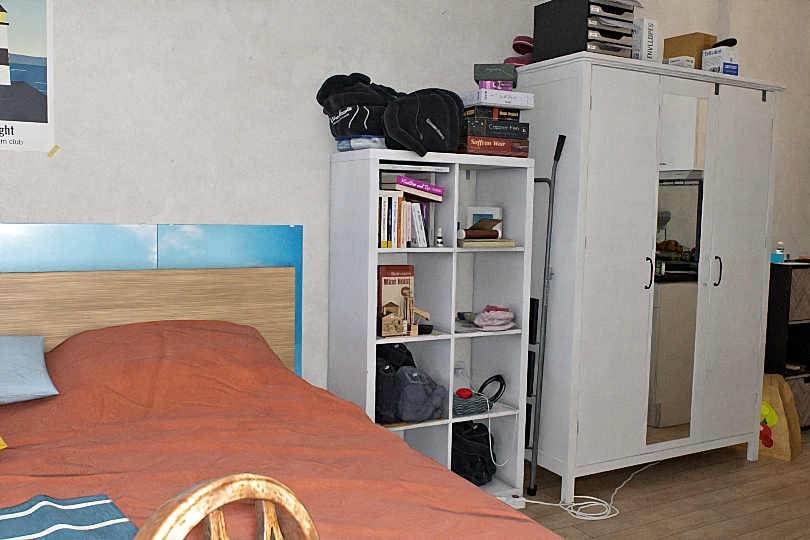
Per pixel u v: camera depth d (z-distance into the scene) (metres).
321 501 1.659
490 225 3.291
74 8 2.674
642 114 3.275
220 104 2.953
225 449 1.981
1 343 2.422
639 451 3.440
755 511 3.197
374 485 1.747
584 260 3.184
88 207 2.753
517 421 3.294
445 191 3.096
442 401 3.051
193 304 2.916
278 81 3.058
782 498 3.349
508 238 3.323
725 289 3.632
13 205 2.634
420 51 3.359
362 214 2.911
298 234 3.133
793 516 3.148
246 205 3.038
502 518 1.587
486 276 3.478
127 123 2.794
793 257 4.763
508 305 3.334
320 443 2.066
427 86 3.390
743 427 3.787
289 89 3.083
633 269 3.325
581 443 3.263
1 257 2.612
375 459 1.944
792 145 4.667
